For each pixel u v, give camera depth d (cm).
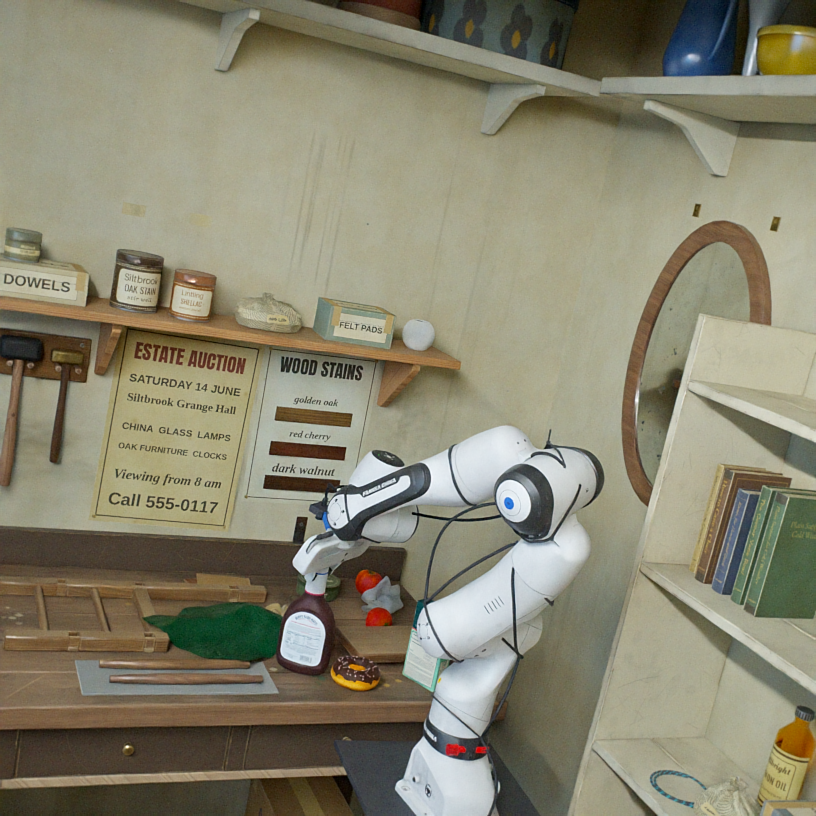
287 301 257.9
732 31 217.5
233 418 260.6
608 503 266.0
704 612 189.4
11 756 198.6
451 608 187.0
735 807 187.0
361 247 261.1
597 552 268.3
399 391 265.3
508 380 286.9
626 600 209.8
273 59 241.0
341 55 246.4
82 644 215.1
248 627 237.2
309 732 221.5
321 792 271.4
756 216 227.7
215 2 217.0
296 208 252.4
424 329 258.5
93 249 237.9
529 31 233.0
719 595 196.6
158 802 282.9
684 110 228.8
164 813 284.5
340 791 273.6
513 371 286.7
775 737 209.0
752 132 231.3
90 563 255.5
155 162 237.7
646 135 266.1
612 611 260.4
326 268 259.3
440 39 224.5
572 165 276.3
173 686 208.6
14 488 246.1
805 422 175.1
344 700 218.4
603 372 273.3
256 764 218.9
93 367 245.1
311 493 274.0
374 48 238.7
